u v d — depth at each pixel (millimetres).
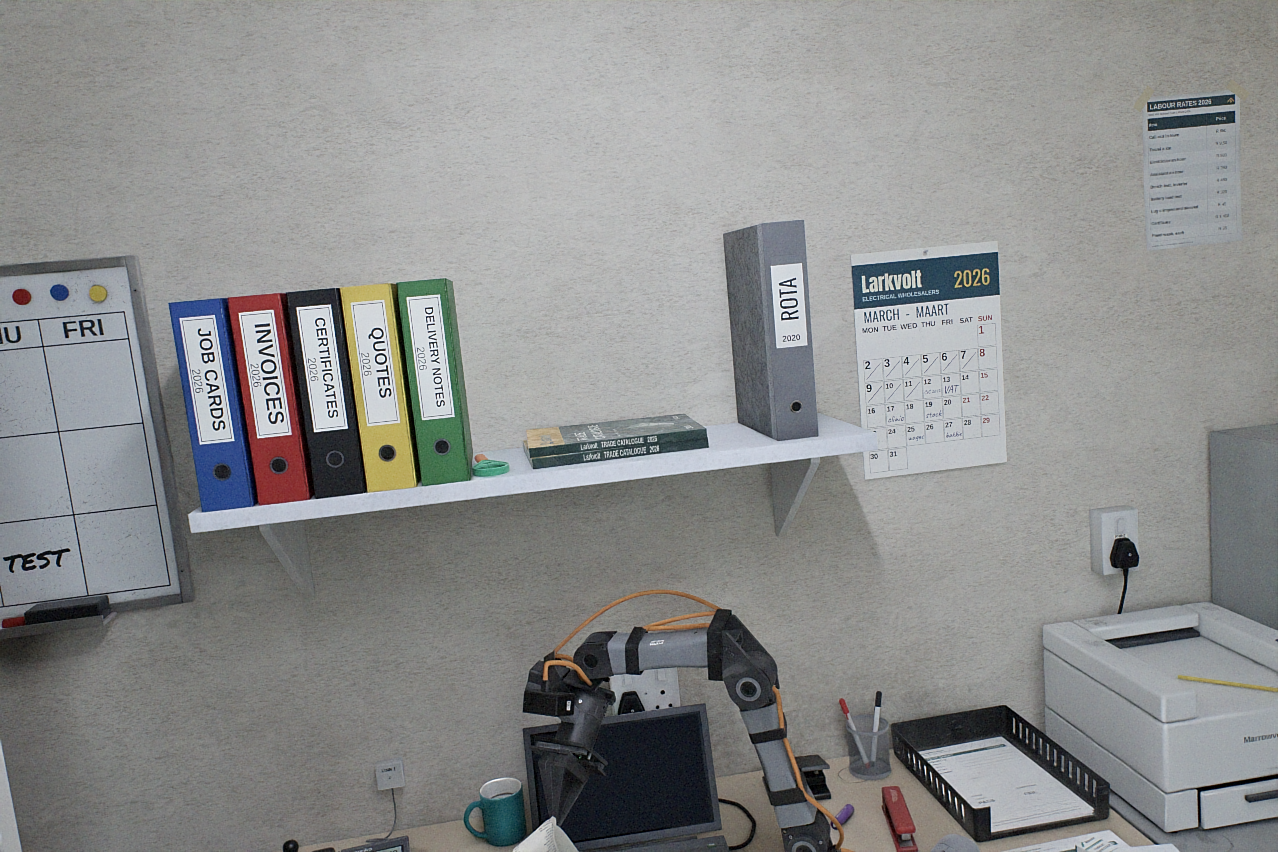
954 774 1904
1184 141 1972
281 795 1875
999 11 1884
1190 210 1994
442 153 1767
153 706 1818
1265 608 1957
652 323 1863
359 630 1856
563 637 1917
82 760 1812
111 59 1669
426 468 1548
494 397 1837
